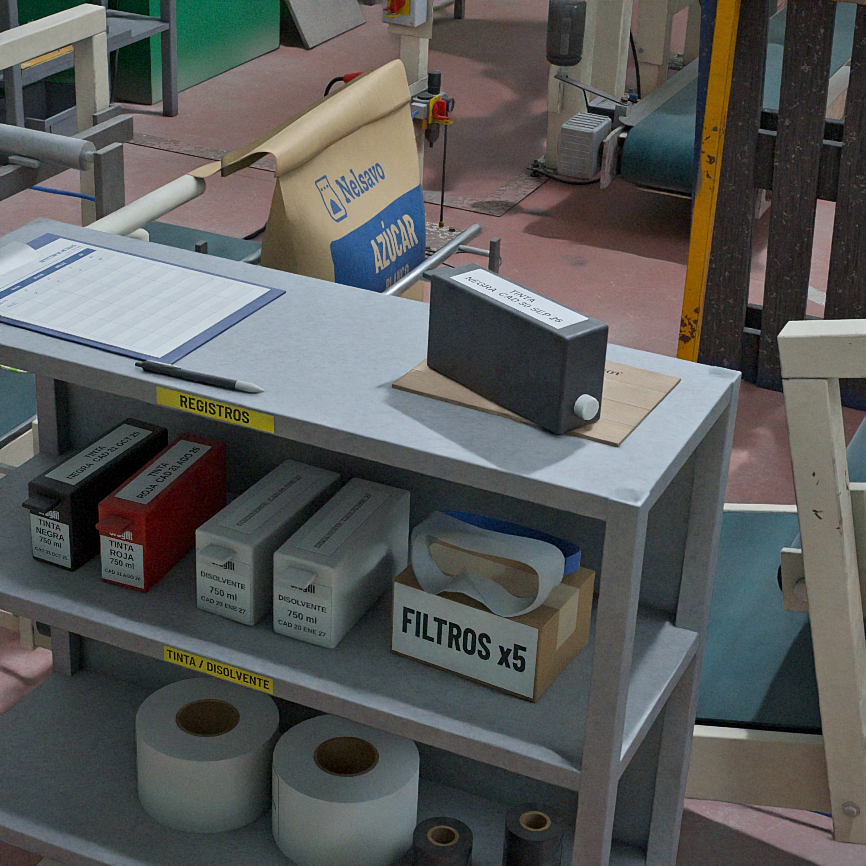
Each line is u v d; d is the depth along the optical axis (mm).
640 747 2068
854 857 2822
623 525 1585
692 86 5482
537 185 5592
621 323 4666
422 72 4950
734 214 4102
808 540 2019
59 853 2089
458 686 1835
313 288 1974
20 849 2749
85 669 2401
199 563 1909
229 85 6415
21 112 5280
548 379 1658
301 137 2857
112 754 2241
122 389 1766
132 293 1928
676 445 1677
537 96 6470
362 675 1844
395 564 1996
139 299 1914
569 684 1847
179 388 1737
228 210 5279
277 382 1758
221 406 1722
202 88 6367
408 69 4936
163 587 1976
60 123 5491
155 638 1887
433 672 1855
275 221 2859
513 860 1990
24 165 2739
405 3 4769
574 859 1762
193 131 5927
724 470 1862
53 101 5795
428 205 5396
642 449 1666
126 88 6165
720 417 1829
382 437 1664
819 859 2814
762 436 4120
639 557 1610
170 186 2826
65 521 1965
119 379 1763
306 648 1883
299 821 2046
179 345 1815
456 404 1731
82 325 1847
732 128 3978
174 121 6013
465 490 2027
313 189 2900
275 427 1706
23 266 1981
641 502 1576
